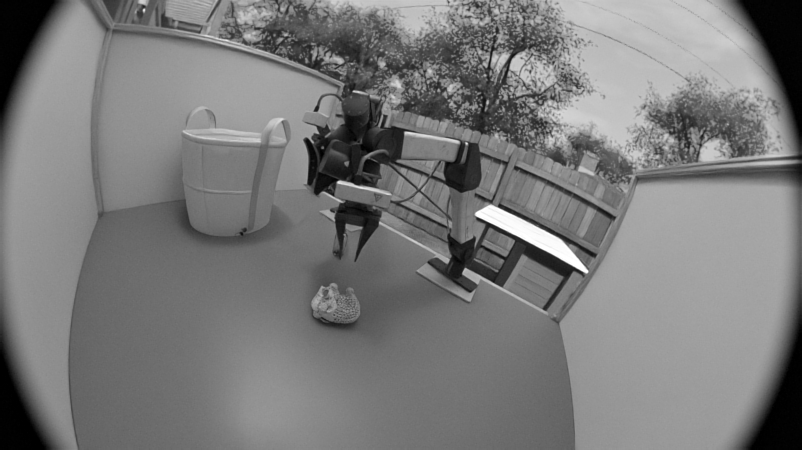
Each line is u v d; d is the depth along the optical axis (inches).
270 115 30.18
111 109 8.15
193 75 16.13
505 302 27.27
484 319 22.51
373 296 20.99
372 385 12.20
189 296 11.92
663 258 9.57
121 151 11.77
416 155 17.01
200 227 18.81
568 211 91.75
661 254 9.97
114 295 7.10
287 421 8.08
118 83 7.40
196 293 12.53
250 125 28.07
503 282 65.05
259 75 24.52
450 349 17.16
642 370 7.05
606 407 8.22
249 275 17.16
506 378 15.01
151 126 14.47
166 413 4.53
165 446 3.04
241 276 16.59
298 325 14.69
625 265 15.38
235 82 22.04
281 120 19.93
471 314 22.80
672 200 9.59
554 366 17.03
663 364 5.44
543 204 98.74
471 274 31.51
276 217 29.11
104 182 10.66
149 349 6.66
